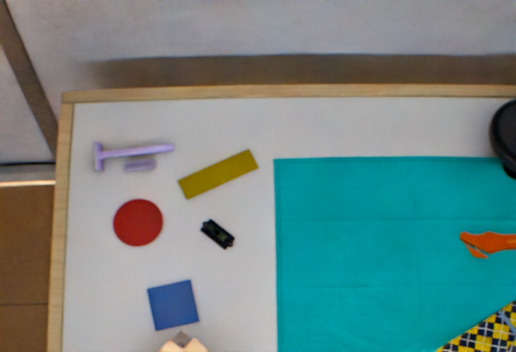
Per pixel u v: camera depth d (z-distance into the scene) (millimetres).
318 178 1492
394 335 1441
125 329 1433
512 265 1470
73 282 1447
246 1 1420
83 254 1457
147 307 1441
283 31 1502
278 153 1501
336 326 1441
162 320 1437
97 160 1477
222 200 1481
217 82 1648
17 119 1738
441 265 1466
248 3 1425
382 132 1513
